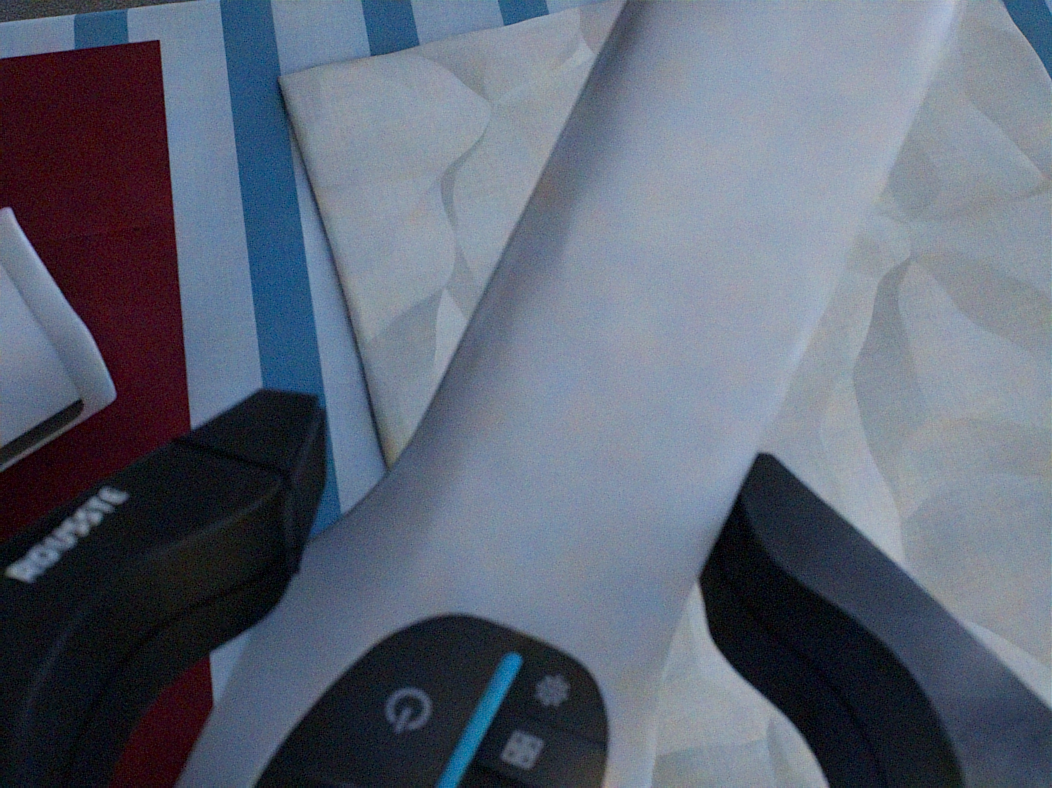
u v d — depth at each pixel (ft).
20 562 0.230
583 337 0.291
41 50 0.794
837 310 0.761
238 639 0.627
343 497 0.671
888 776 0.263
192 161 0.765
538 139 0.799
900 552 0.687
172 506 0.260
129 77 0.790
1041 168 0.834
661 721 0.626
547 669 0.300
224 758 0.294
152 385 0.689
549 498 0.292
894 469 0.712
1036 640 0.669
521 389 0.289
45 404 0.537
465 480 0.288
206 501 0.265
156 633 0.262
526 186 0.779
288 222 0.752
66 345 0.514
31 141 0.758
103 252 0.726
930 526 0.697
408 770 0.300
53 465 0.660
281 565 0.304
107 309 0.708
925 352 0.752
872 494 0.701
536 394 0.289
